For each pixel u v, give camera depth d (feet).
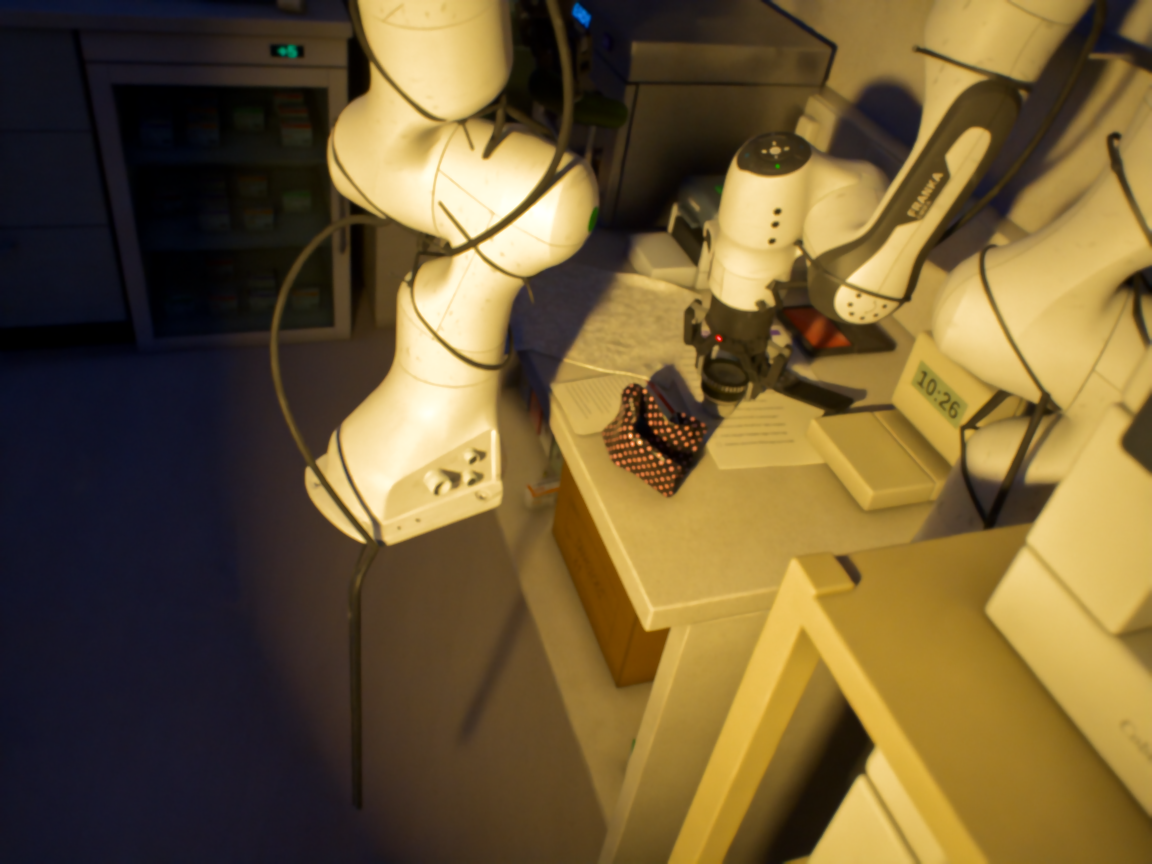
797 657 1.953
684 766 3.784
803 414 3.963
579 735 4.993
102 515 6.909
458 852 5.320
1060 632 1.668
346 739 5.771
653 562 3.183
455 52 2.199
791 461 3.707
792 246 3.175
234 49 7.082
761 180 2.930
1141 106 2.170
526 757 5.837
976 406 3.406
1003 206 3.995
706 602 3.087
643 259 4.633
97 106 7.036
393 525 3.114
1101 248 2.221
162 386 8.133
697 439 3.595
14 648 5.957
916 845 1.903
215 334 8.553
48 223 7.462
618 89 4.643
